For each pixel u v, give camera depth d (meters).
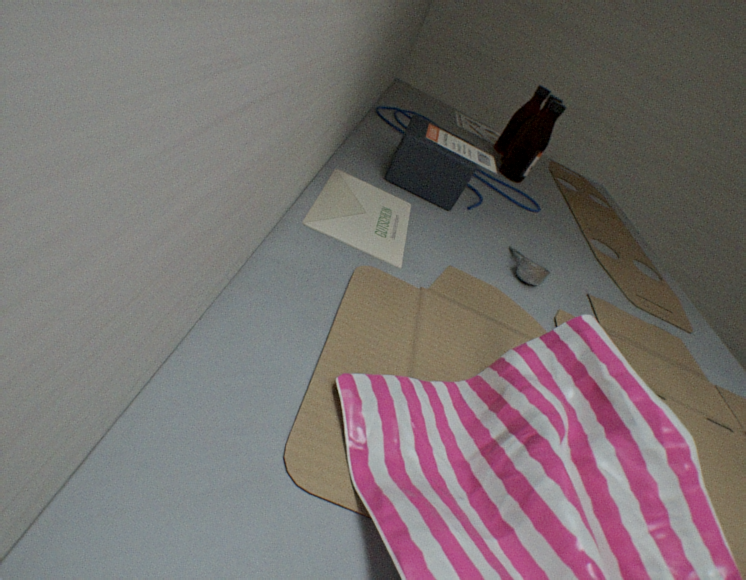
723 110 1.254
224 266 0.293
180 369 0.256
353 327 0.342
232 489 0.218
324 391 0.284
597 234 0.837
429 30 1.270
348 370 0.306
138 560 0.181
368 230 0.473
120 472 0.203
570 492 0.235
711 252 1.503
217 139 0.181
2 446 0.130
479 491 0.262
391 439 0.269
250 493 0.220
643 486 0.246
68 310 0.130
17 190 0.090
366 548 0.223
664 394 0.471
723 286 1.567
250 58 0.175
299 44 0.229
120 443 0.212
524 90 1.316
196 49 0.133
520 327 0.450
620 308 0.609
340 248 0.425
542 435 0.263
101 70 0.098
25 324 0.114
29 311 0.113
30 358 0.123
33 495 0.167
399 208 0.549
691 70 1.213
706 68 1.204
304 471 0.237
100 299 0.147
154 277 0.183
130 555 0.182
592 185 1.178
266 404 0.262
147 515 0.195
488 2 1.206
